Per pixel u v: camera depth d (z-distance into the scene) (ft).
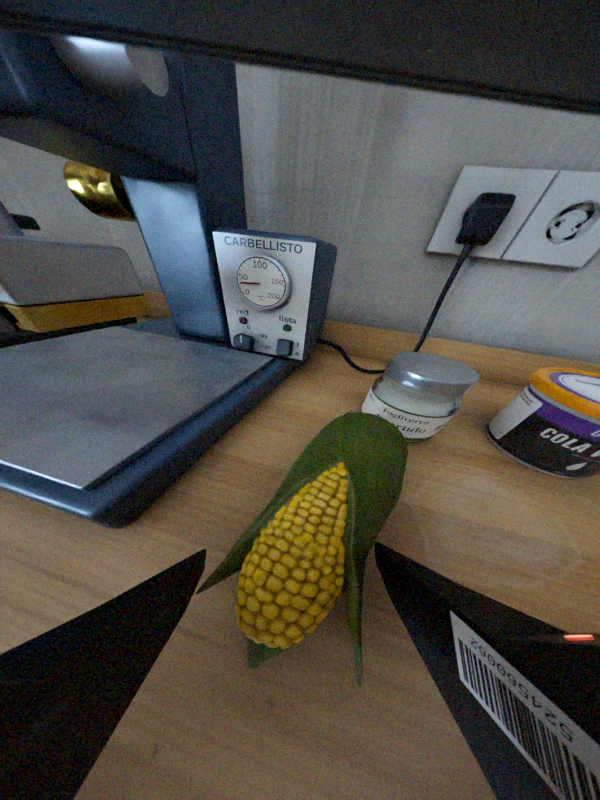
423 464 0.574
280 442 0.587
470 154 0.689
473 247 0.816
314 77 0.663
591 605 0.352
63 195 1.092
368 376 0.998
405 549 0.394
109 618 0.168
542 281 0.858
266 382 0.711
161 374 0.626
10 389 0.500
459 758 0.228
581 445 0.495
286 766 0.215
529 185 0.683
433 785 0.215
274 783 0.207
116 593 0.306
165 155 0.461
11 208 1.212
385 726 0.240
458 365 0.574
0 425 0.409
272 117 0.740
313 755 0.221
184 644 0.274
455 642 0.175
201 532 0.382
